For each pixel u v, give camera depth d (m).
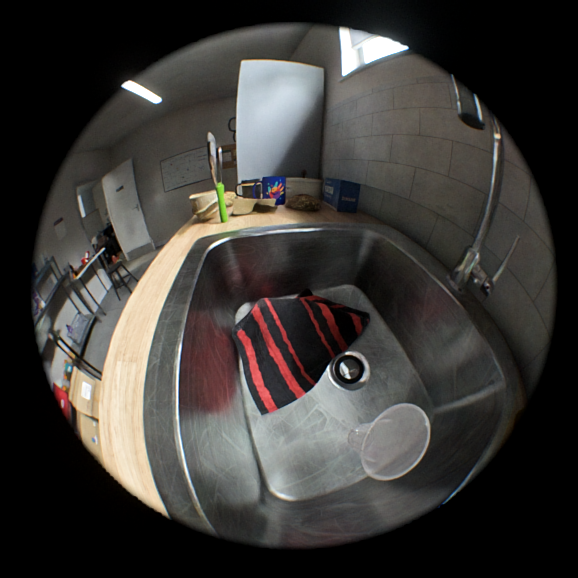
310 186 0.519
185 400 0.078
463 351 0.125
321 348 0.253
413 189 0.259
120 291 1.301
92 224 1.660
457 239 0.186
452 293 0.161
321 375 0.239
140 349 0.089
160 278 0.171
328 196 0.471
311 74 0.221
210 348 0.163
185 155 1.478
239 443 0.114
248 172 0.607
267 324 0.262
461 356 0.127
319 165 0.663
